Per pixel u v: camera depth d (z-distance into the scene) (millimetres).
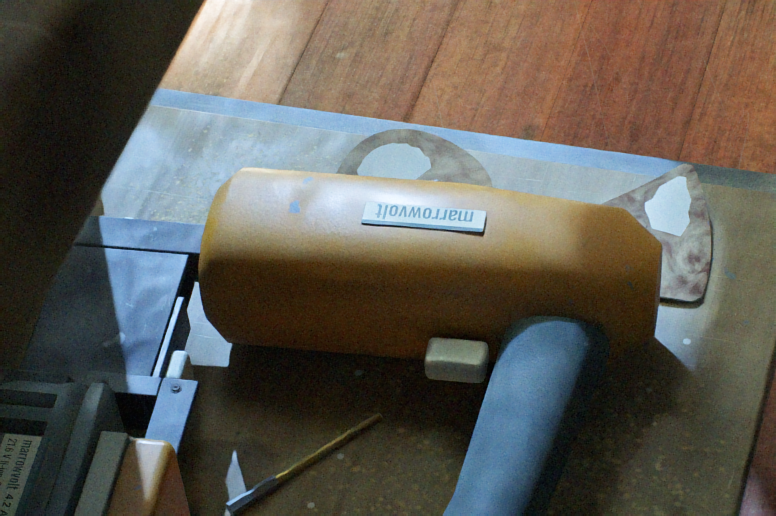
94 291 1075
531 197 1067
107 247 1096
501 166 1184
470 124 1416
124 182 1205
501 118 1417
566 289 1032
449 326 1047
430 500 1032
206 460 1063
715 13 1467
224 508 1042
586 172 1174
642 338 1054
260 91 1459
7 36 176
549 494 983
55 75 176
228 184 1086
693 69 1431
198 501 1046
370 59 1470
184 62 1487
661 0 1482
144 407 1030
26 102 172
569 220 1050
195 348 1115
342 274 1046
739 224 1136
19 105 172
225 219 1065
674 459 1035
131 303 1068
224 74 1474
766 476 1197
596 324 1036
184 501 1000
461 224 1049
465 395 1075
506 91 1434
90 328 1059
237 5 1524
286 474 1046
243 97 1456
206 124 1231
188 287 1096
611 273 1031
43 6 178
